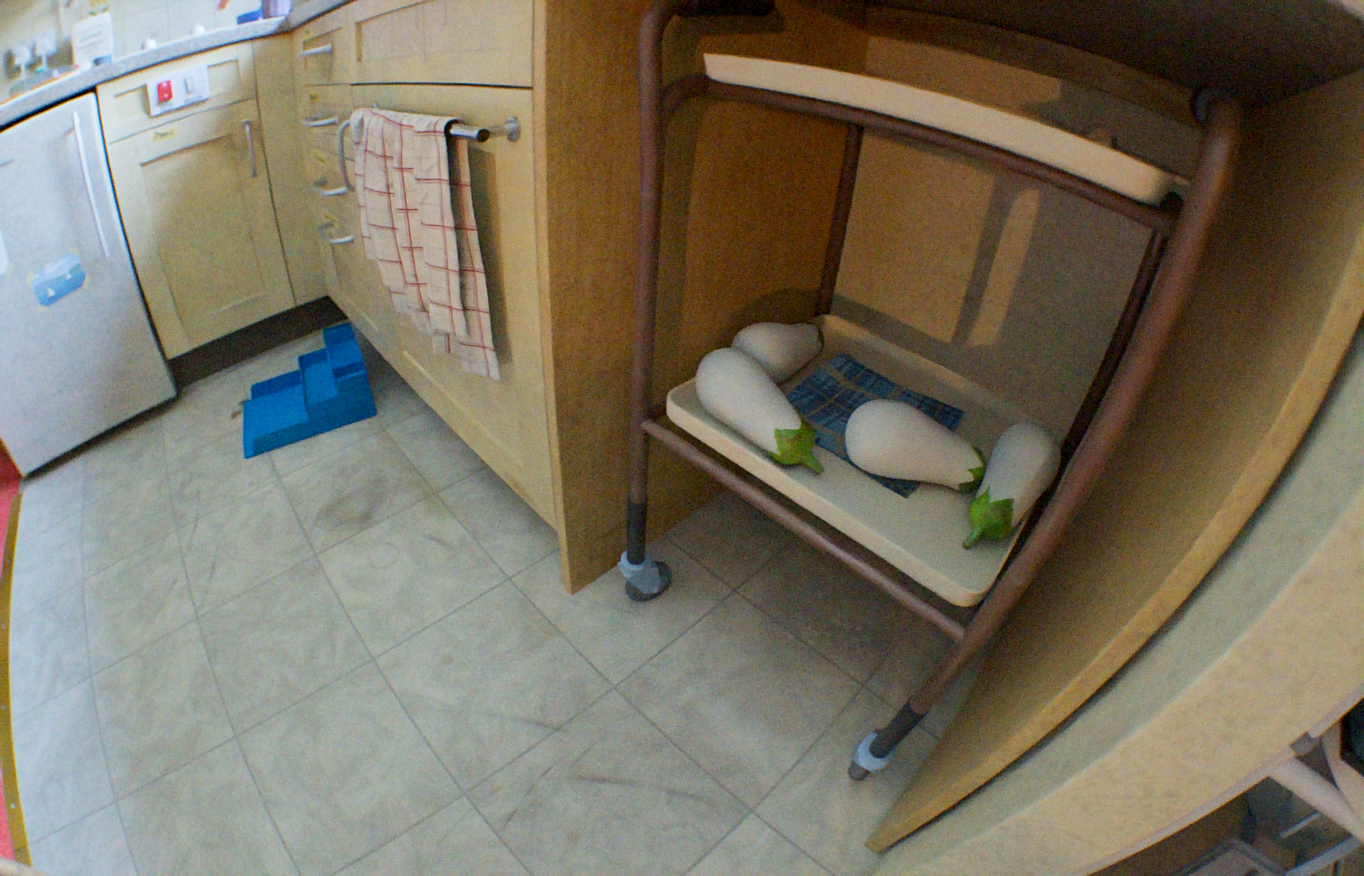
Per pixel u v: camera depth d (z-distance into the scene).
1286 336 0.176
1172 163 0.502
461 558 0.904
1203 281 0.453
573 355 0.631
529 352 0.644
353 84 0.772
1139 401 0.264
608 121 0.508
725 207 0.691
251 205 1.114
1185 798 0.184
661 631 0.822
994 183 0.710
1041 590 0.685
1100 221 0.615
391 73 0.646
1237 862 0.217
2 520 0.769
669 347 0.747
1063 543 0.733
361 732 0.642
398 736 0.647
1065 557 0.641
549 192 0.505
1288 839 0.230
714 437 0.592
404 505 0.987
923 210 0.814
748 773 0.647
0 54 0.620
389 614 0.801
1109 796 0.226
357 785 0.580
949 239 0.803
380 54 0.668
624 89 0.500
